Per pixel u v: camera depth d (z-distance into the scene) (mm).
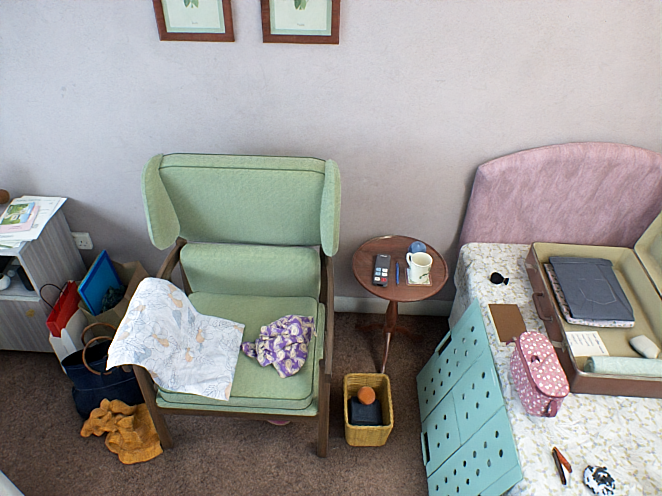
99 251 2362
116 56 1726
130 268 2350
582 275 1855
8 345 2239
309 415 1755
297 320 1804
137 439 1980
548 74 1689
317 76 1740
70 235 2245
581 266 1890
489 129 1838
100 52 1719
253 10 1603
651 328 1729
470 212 2028
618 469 1355
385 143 1901
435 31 1617
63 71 1771
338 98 1790
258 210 1791
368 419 1996
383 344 2374
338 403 2130
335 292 2463
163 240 1791
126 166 2032
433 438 1917
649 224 1993
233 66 1731
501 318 1745
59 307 2042
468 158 1925
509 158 1864
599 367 1518
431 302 2462
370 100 1789
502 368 1617
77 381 1981
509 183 1902
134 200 2147
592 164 1826
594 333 1713
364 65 1705
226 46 1686
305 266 1878
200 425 2044
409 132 1865
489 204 1971
